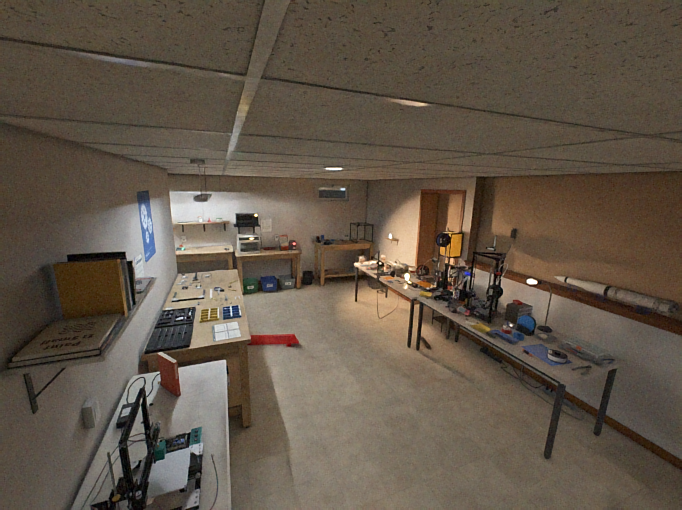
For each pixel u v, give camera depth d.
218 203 5.850
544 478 2.228
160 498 1.189
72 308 1.147
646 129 0.855
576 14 0.308
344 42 0.378
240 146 1.417
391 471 2.259
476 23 0.329
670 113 0.680
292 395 3.057
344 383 3.260
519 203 3.603
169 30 0.357
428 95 0.585
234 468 2.257
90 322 1.116
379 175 4.378
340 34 0.358
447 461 2.351
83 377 1.350
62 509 1.126
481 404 2.984
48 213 1.161
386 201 6.205
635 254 2.616
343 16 0.321
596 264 2.895
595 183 2.862
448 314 3.309
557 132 0.925
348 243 6.563
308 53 0.411
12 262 0.946
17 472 0.909
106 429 1.555
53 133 1.146
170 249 3.762
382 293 6.068
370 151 1.507
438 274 4.008
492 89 0.543
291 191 6.326
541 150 1.340
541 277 3.407
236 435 2.554
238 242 5.668
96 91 0.604
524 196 3.538
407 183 5.473
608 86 0.515
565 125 0.807
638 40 0.358
